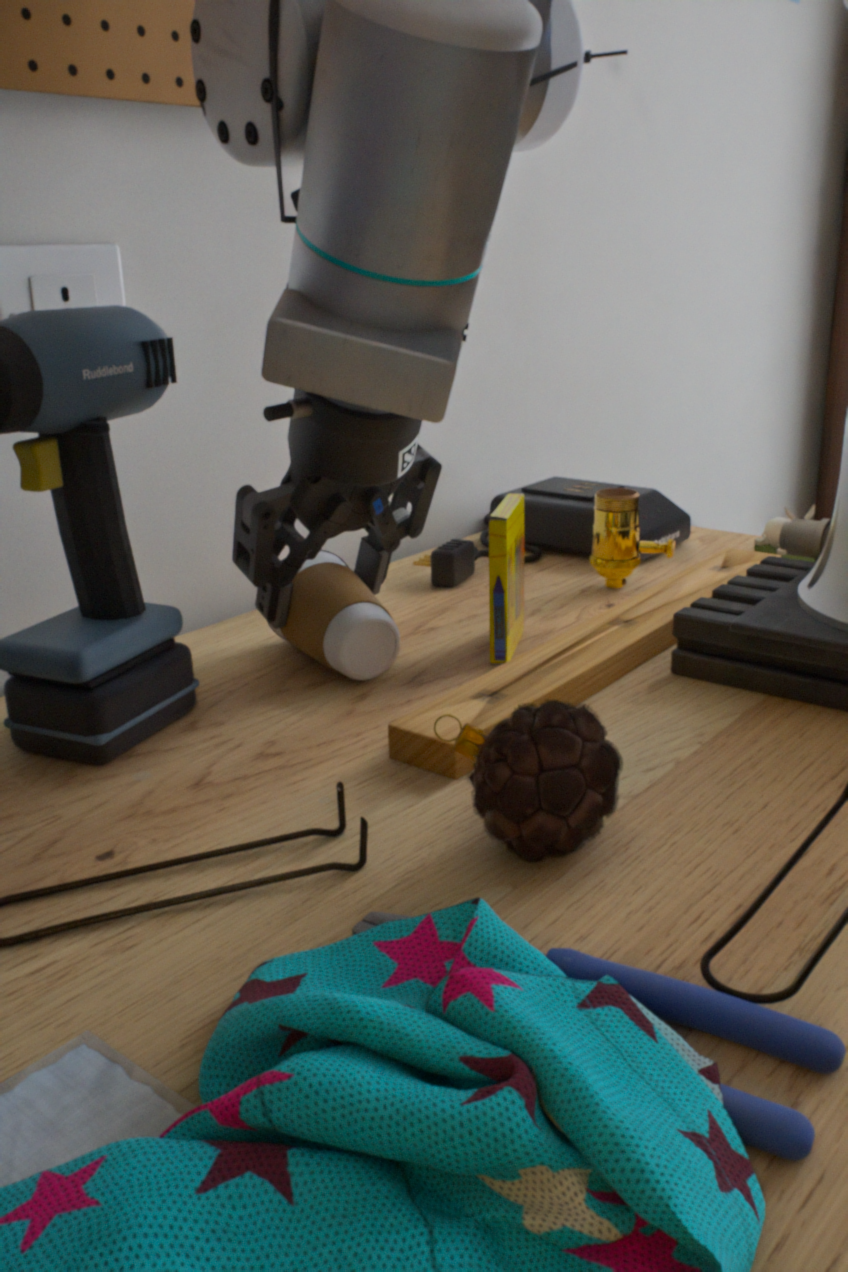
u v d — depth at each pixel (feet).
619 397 3.985
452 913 1.319
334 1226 0.928
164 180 2.350
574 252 3.588
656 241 3.976
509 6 1.586
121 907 1.498
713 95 4.093
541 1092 1.012
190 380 2.502
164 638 2.016
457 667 2.312
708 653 2.201
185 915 1.476
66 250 2.178
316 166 1.707
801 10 4.518
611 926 1.429
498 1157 0.947
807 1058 1.159
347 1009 1.074
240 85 1.818
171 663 2.031
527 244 3.384
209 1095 1.103
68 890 1.541
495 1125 0.952
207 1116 1.027
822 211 5.075
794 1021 1.184
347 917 1.463
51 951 1.408
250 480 2.698
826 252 5.203
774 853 1.587
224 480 2.635
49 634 1.911
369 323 1.799
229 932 1.437
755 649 2.116
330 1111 0.983
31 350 1.684
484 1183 0.989
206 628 2.590
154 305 2.390
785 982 1.313
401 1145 0.963
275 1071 1.023
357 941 1.329
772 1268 0.950
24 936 1.423
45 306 2.162
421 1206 0.975
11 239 2.114
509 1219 0.952
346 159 1.654
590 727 1.541
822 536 2.199
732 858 1.577
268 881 1.523
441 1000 1.103
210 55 1.860
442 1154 0.954
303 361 1.797
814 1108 1.123
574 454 3.823
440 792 1.788
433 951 1.295
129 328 1.871
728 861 1.570
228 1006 1.217
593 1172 0.977
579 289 3.652
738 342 4.656
